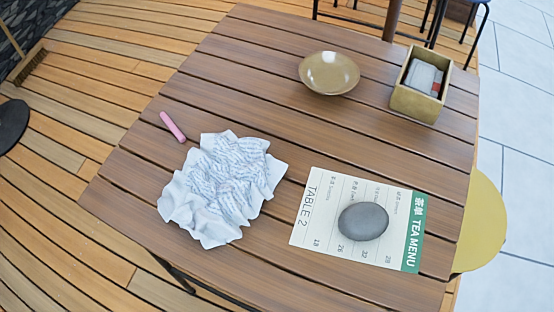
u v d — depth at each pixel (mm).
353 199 528
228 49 721
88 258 1189
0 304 1044
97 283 1136
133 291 1126
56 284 1121
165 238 501
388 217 487
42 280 1125
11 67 1824
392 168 556
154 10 2034
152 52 1805
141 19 1989
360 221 477
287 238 499
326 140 590
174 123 618
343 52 708
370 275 463
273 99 642
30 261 1166
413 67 628
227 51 718
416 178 544
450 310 1050
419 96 567
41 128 1548
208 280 466
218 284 463
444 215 506
